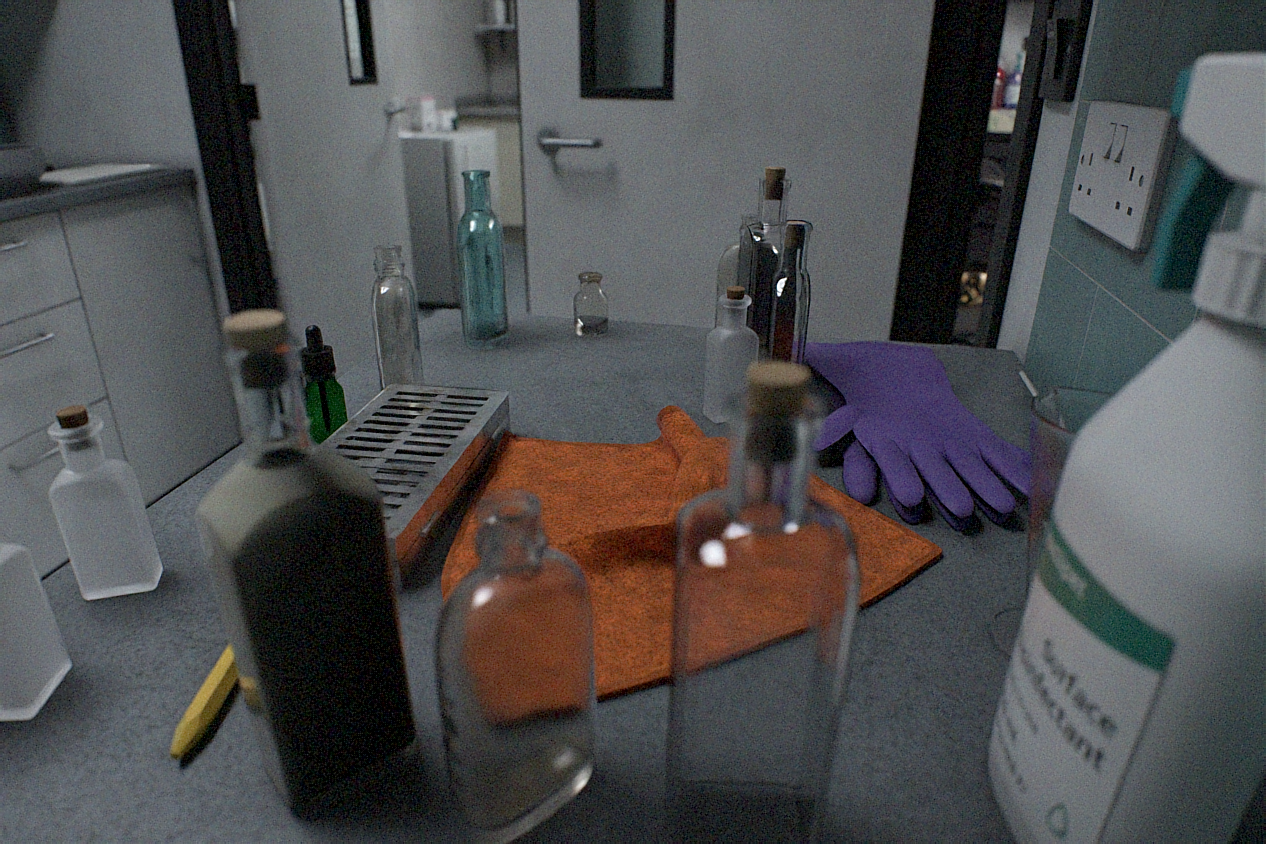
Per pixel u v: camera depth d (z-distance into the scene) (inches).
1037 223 29.39
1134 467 8.87
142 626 15.52
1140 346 19.14
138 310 78.08
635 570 17.05
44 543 69.70
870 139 62.34
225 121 81.75
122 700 13.69
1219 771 8.60
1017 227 31.75
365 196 107.86
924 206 65.33
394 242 117.52
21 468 65.60
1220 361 8.18
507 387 27.16
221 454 96.22
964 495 19.11
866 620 15.99
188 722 12.71
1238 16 15.56
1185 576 8.11
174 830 11.35
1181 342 8.77
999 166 178.50
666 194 67.95
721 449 18.69
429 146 146.63
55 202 66.80
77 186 70.98
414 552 17.11
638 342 31.57
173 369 83.53
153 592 16.53
